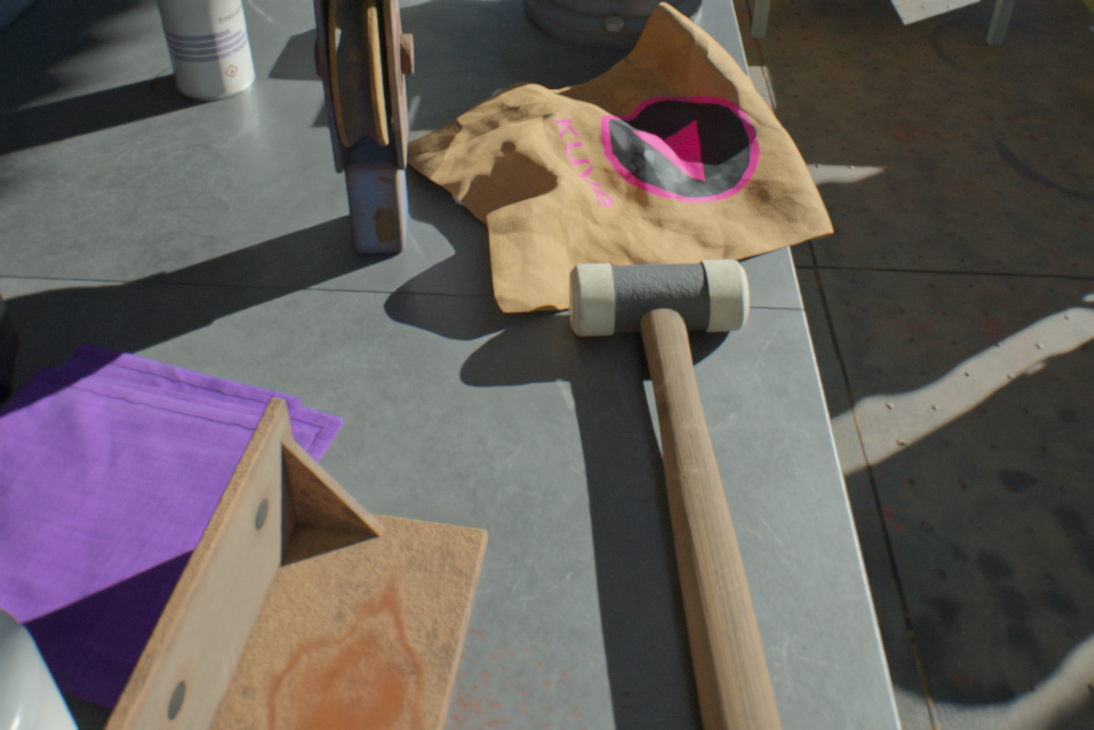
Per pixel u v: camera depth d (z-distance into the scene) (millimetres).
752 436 544
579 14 920
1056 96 2578
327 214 701
